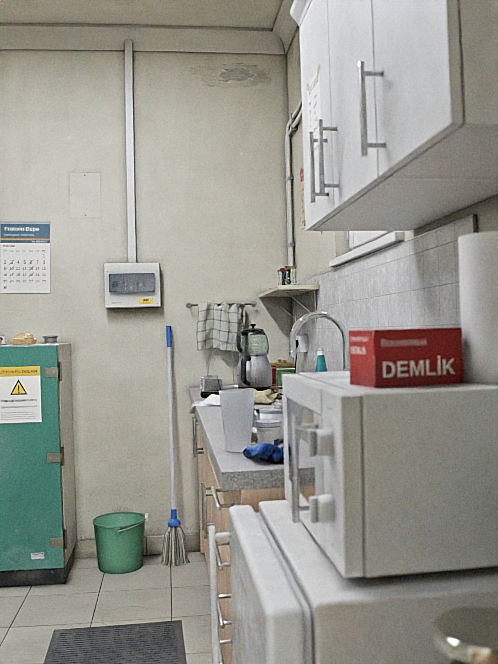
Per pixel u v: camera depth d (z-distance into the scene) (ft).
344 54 4.557
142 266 11.474
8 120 11.443
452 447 3.019
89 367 11.602
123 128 11.695
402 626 2.850
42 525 10.065
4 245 11.418
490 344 3.178
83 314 11.593
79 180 11.595
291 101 11.741
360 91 3.750
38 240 11.492
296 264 11.695
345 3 4.487
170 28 11.507
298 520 3.379
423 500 3.000
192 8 10.903
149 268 11.489
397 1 3.495
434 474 3.008
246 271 11.960
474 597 2.892
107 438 11.634
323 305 9.612
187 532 11.802
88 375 11.599
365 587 2.966
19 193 11.463
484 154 3.428
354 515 2.963
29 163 11.487
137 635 8.467
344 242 8.991
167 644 8.202
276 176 12.038
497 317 3.165
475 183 4.132
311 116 5.625
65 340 11.552
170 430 11.433
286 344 12.046
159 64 11.780
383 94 3.779
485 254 3.185
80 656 7.909
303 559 3.361
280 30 11.643
